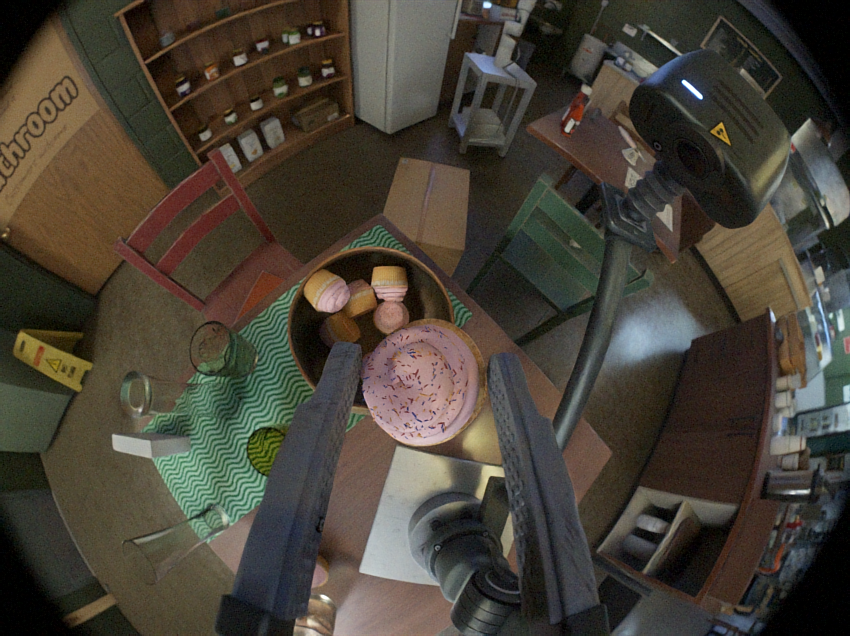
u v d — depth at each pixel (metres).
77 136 0.404
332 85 1.473
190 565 0.651
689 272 1.690
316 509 0.053
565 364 1.261
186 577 0.605
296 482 0.054
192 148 0.979
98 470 0.682
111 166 0.720
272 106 1.127
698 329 1.482
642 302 1.470
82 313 0.933
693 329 1.472
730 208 0.062
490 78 1.113
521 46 2.142
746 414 0.562
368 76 1.318
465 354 0.106
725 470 0.509
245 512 0.323
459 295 0.502
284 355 0.429
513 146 1.837
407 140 1.713
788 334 0.508
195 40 0.580
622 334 1.363
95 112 0.422
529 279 0.880
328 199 1.457
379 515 0.347
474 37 1.327
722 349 0.928
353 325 0.426
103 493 0.634
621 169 0.769
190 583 0.594
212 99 0.957
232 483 0.338
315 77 1.272
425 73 1.348
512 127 1.471
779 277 0.930
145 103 0.637
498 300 1.342
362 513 0.355
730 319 1.618
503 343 0.478
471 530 0.269
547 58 2.991
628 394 1.235
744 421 0.554
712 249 1.561
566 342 1.304
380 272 0.399
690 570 0.422
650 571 0.497
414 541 0.300
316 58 1.224
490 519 0.285
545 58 2.961
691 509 0.599
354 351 0.101
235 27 0.680
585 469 0.406
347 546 0.329
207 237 1.301
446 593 0.192
